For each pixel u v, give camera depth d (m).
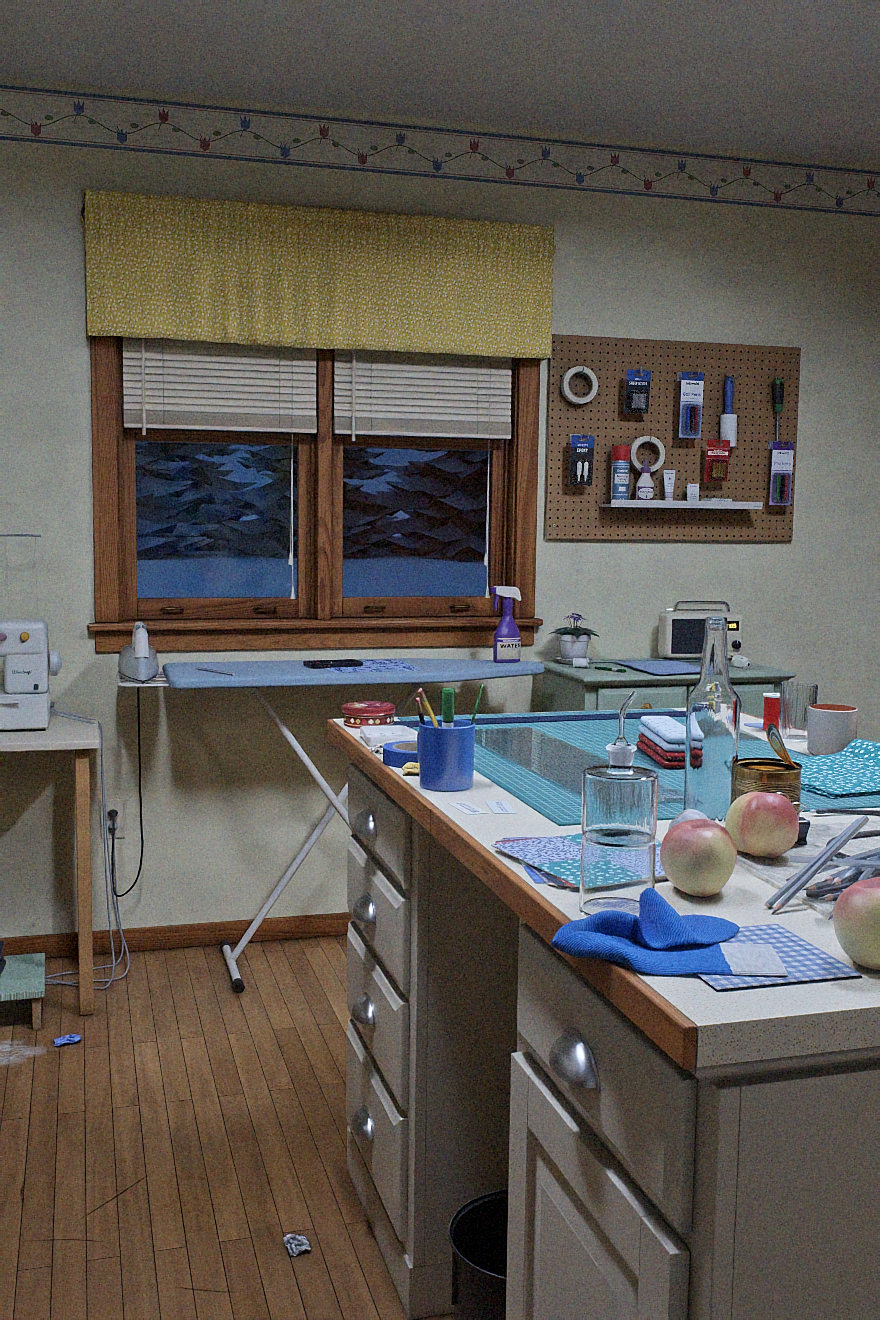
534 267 3.745
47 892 3.642
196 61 3.250
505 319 3.737
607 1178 1.210
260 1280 2.141
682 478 4.015
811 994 1.062
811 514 4.181
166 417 3.578
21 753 3.580
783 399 4.081
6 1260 2.189
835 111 3.582
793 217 4.047
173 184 3.524
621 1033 1.183
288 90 3.466
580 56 3.178
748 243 4.015
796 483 4.154
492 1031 2.025
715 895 1.334
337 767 3.836
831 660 4.263
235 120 3.550
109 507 3.557
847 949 1.118
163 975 3.533
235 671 3.435
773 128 3.747
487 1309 1.735
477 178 3.755
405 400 3.770
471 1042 2.017
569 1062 1.245
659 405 3.966
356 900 2.310
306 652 3.771
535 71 3.290
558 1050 1.268
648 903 1.193
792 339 4.093
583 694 3.643
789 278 4.067
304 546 3.799
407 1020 2.023
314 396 3.696
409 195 3.706
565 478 3.908
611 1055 1.196
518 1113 1.458
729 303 4.019
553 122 3.718
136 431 3.631
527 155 3.788
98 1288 2.114
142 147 3.491
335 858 3.865
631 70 3.273
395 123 3.672
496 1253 1.927
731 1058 1.005
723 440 3.968
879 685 4.325
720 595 4.123
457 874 1.979
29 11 2.937
